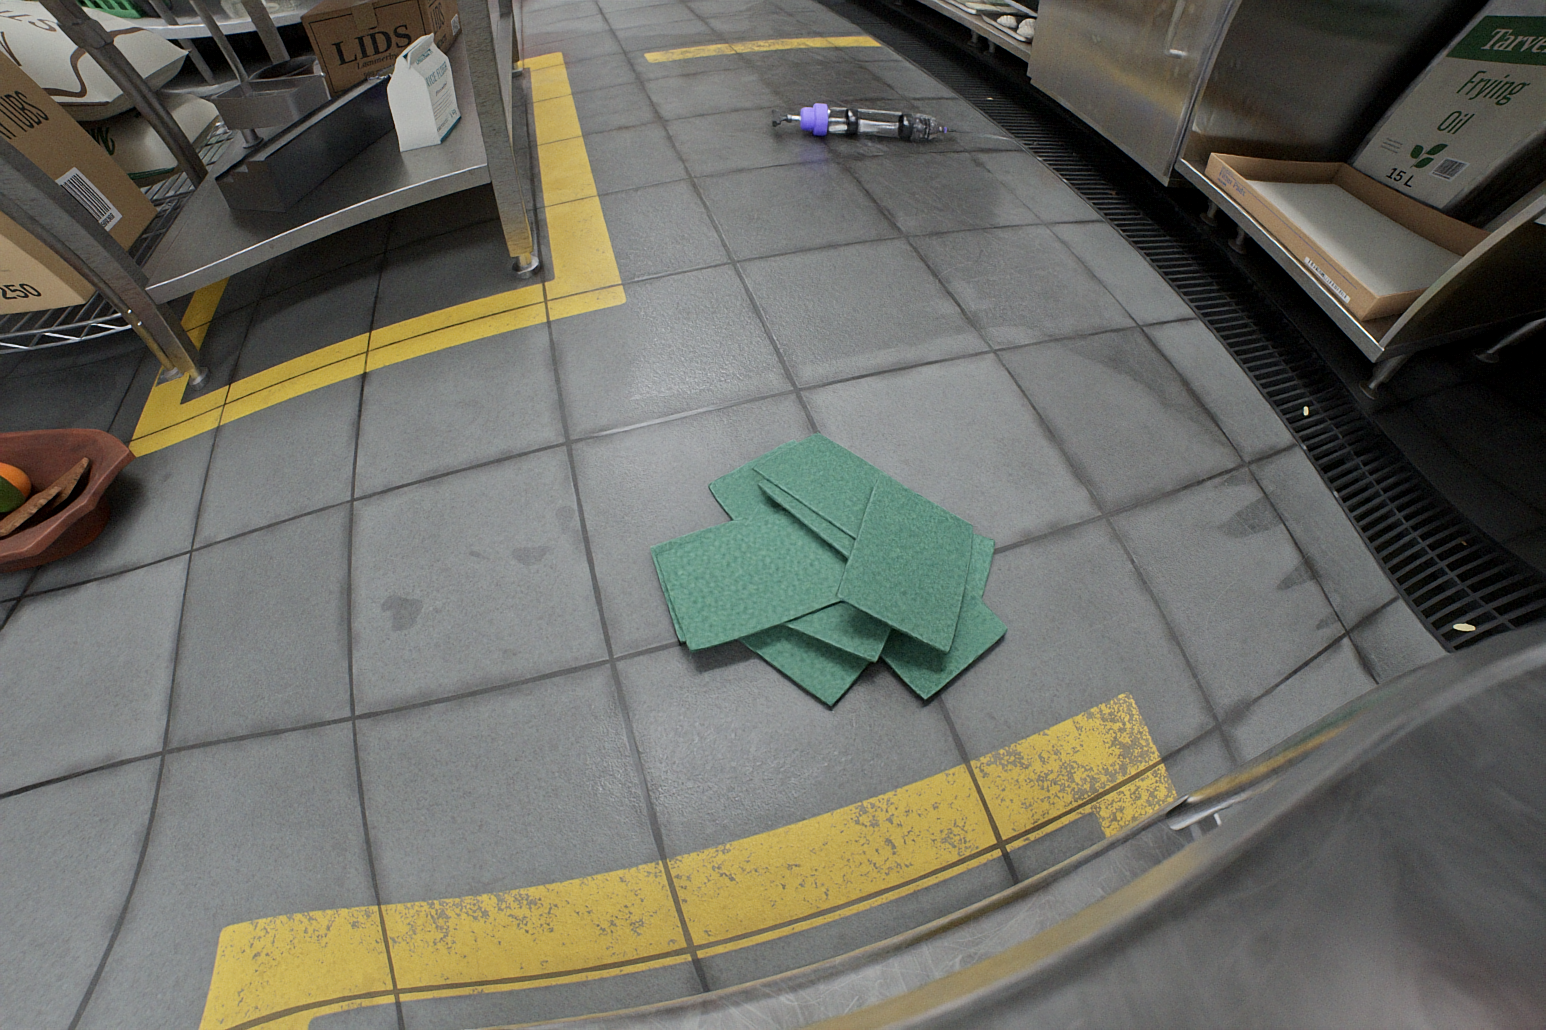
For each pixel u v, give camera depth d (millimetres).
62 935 489
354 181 901
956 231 1160
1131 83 1064
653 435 874
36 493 765
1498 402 991
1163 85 987
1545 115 863
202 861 528
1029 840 592
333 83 1163
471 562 764
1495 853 147
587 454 856
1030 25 1465
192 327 1056
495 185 918
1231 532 798
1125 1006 130
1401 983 130
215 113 1277
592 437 872
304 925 505
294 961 484
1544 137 874
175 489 818
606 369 942
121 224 955
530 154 1341
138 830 540
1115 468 856
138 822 545
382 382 934
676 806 616
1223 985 130
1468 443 920
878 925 550
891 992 380
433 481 830
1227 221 1308
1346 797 157
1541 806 155
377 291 1068
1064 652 708
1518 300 775
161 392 947
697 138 1359
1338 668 673
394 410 901
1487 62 894
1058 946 125
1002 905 413
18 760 579
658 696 680
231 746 606
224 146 1643
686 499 818
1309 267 857
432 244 1144
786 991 382
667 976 519
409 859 564
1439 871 144
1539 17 853
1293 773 169
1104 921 127
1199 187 1031
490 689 677
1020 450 869
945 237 1147
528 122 1451
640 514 805
